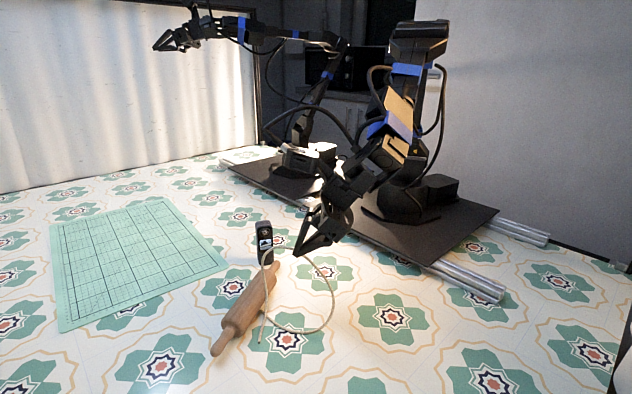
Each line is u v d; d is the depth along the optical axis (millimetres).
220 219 878
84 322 537
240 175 1175
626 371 426
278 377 452
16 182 1035
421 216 795
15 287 619
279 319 551
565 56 886
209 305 580
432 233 748
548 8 888
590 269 687
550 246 769
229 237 793
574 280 653
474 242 782
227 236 797
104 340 507
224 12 1301
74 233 799
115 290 610
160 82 1227
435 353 491
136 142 1233
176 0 1145
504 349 499
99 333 520
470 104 1119
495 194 1131
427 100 1242
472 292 611
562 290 625
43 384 440
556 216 1002
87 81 1069
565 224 988
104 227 827
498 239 796
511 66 993
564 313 569
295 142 1109
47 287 620
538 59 935
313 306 580
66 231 807
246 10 1329
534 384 446
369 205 862
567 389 440
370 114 477
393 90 481
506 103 1030
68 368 462
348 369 465
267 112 3098
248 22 905
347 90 2114
